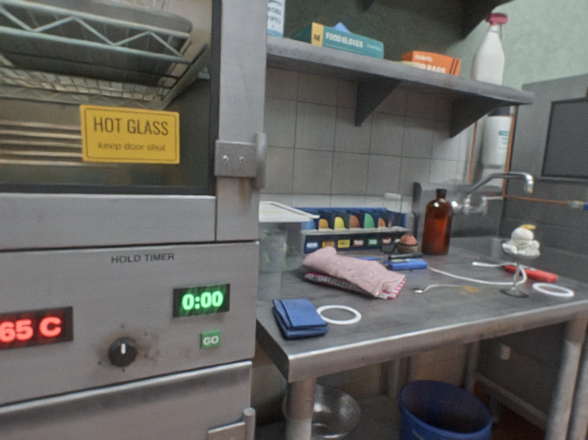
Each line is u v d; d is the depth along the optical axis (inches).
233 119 15.58
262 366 51.65
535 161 61.26
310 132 49.46
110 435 15.36
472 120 56.14
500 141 59.56
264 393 52.45
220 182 15.74
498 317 28.15
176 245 15.56
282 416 54.35
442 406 46.49
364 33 50.73
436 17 55.55
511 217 65.08
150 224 14.79
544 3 65.15
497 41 51.53
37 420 14.14
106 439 15.31
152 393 15.77
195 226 15.56
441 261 44.32
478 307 29.80
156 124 14.47
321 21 47.79
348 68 38.45
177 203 15.11
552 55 68.12
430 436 38.42
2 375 13.52
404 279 36.19
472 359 67.60
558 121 57.58
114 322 14.90
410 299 30.70
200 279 16.16
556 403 36.95
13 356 13.58
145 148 14.43
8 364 13.55
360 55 38.79
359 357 22.65
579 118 54.96
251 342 17.68
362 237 47.30
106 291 14.60
